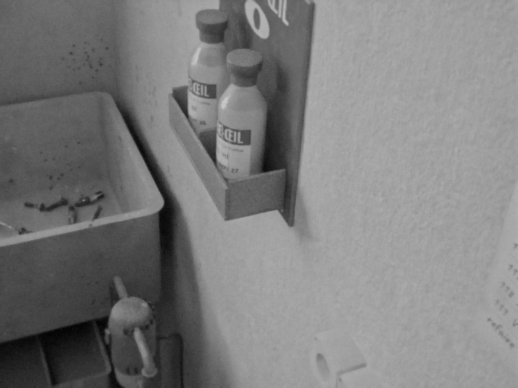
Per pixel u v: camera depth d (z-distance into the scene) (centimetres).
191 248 173.1
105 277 175.0
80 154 212.4
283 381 132.1
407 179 81.5
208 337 174.8
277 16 102.3
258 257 131.5
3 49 194.8
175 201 178.3
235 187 107.9
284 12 100.0
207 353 178.6
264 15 106.3
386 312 91.9
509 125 64.7
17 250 161.5
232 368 161.0
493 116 66.4
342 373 99.0
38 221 205.4
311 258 110.0
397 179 83.5
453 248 76.1
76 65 204.9
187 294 185.6
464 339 77.5
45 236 160.8
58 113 202.7
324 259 105.8
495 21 63.8
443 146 74.2
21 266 164.2
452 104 71.5
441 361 82.4
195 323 183.8
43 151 207.5
